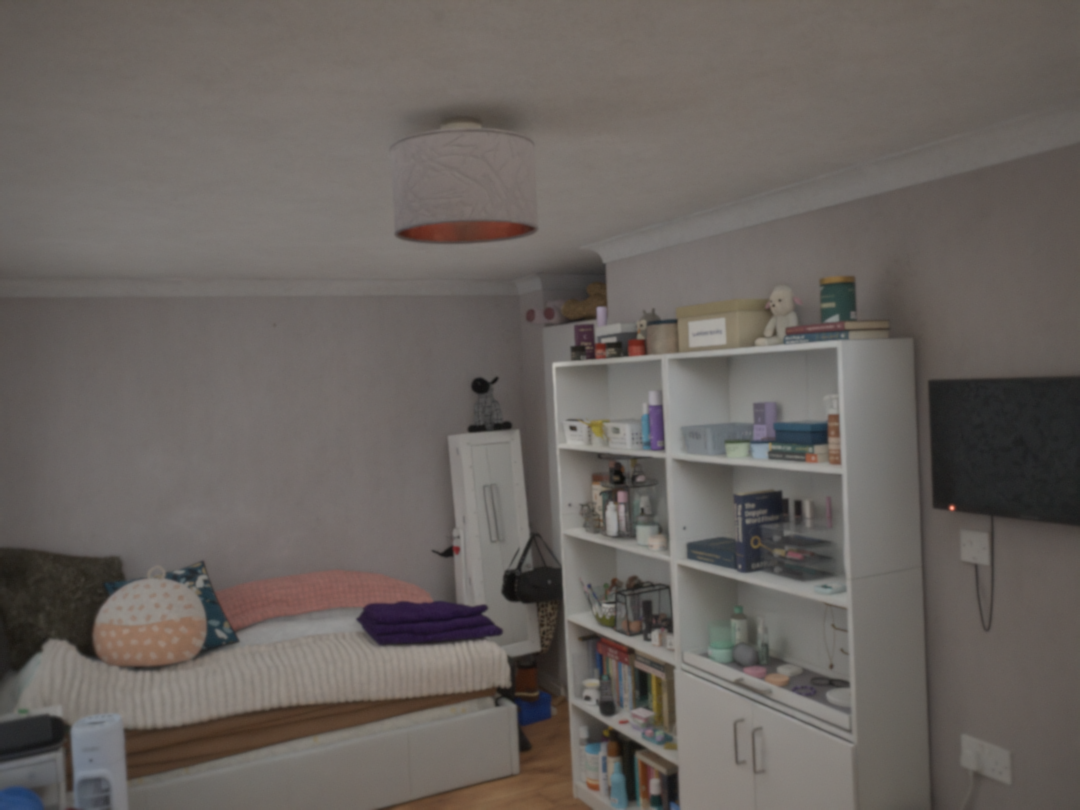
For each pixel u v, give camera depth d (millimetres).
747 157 2470
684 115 2034
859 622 2471
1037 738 2315
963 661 2496
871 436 2488
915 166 2516
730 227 3233
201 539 4545
